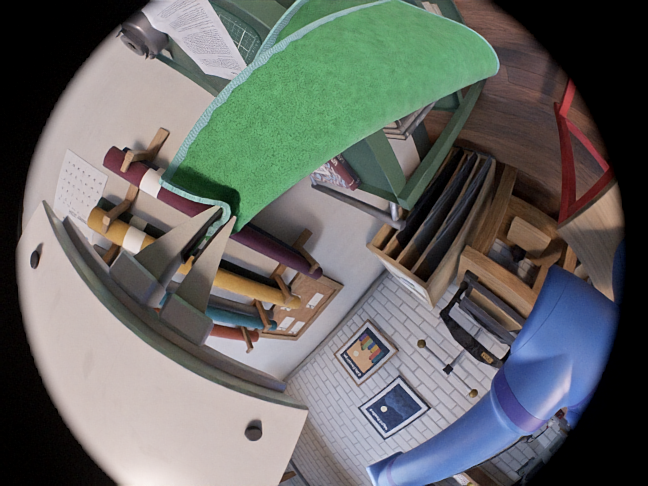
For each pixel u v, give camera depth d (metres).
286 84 0.065
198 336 0.052
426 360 0.980
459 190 0.735
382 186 0.332
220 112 0.060
